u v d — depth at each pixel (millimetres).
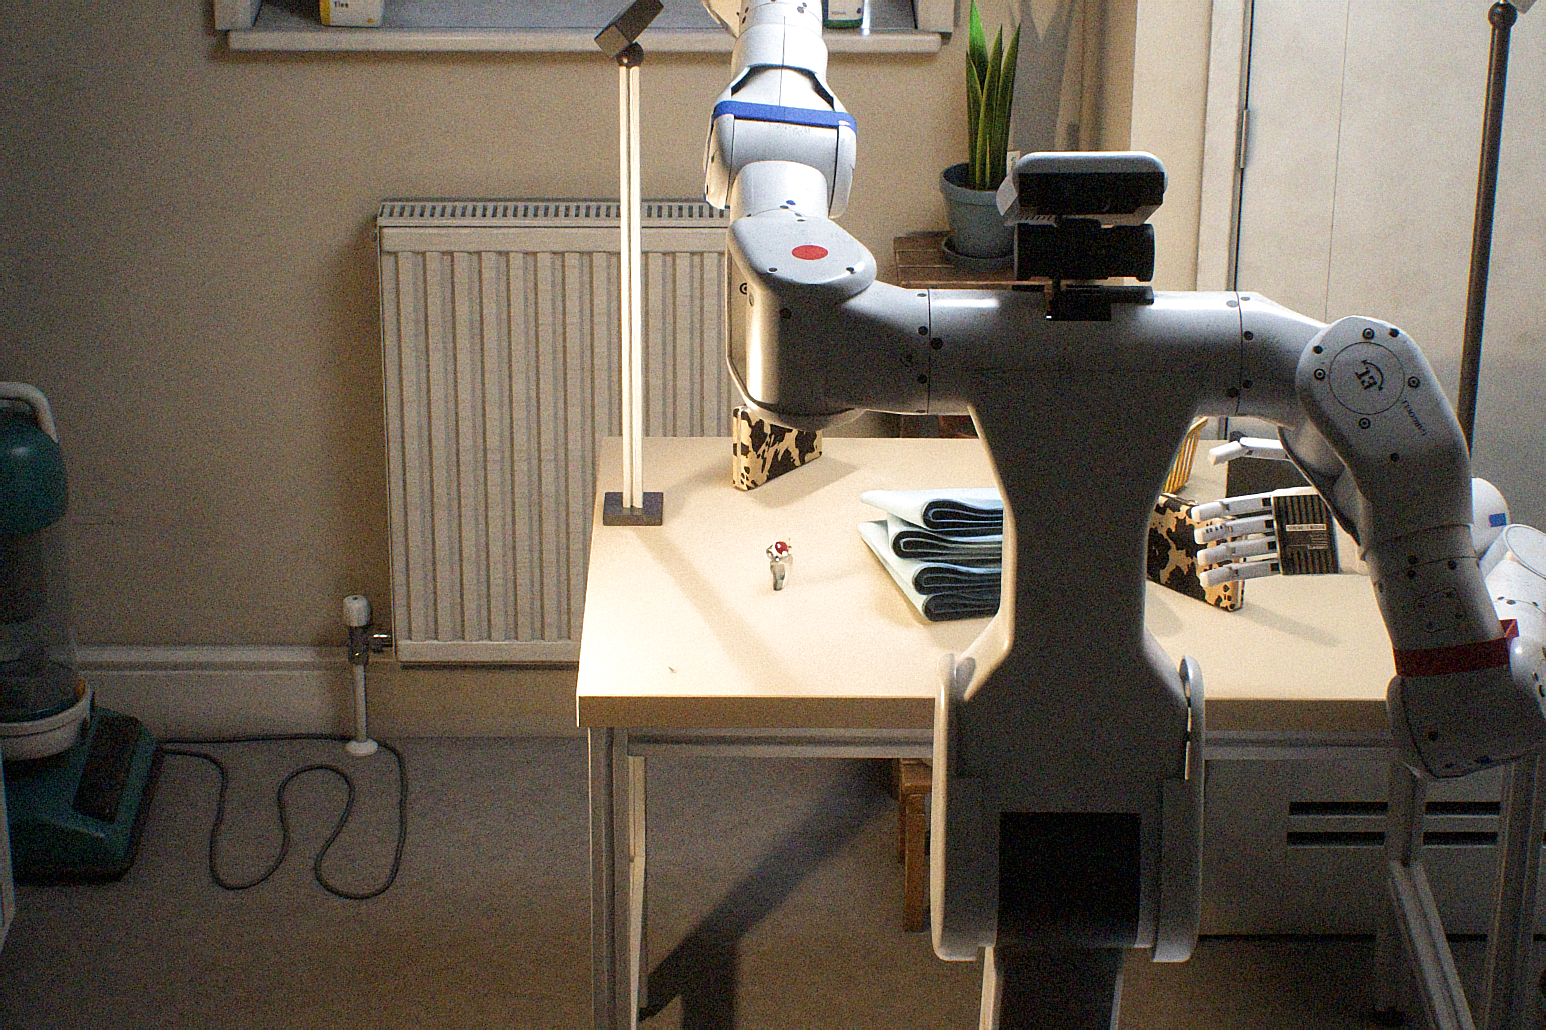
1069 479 2993
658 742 3458
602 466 3896
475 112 4514
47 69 4483
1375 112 3967
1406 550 2936
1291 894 4361
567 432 4591
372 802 4682
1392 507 2929
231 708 4822
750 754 3459
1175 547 3614
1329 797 4309
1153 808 3076
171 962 4329
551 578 4671
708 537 3737
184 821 4634
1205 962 4348
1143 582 3023
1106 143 4217
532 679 4812
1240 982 4308
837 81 4505
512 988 4283
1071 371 2966
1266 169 3991
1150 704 3050
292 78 4492
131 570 4759
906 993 4281
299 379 4654
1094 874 3080
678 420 4585
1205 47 3932
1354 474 2929
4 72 4484
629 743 3456
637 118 3603
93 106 4503
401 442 4598
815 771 4766
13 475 4362
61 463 4423
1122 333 2967
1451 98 3962
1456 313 4063
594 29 4462
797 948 4369
